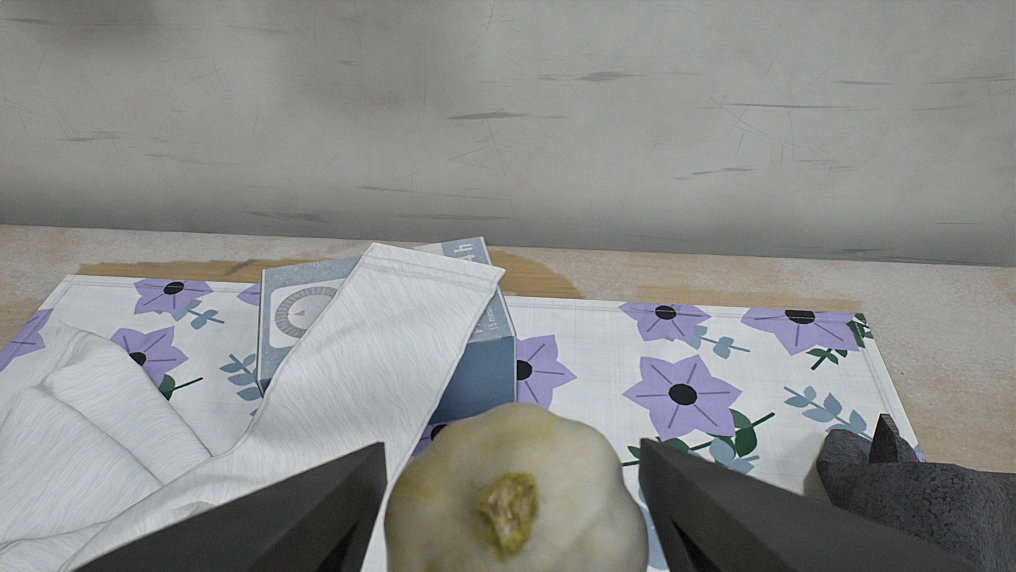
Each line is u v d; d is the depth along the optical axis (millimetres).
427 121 480
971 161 461
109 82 484
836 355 427
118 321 464
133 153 521
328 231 551
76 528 340
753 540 89
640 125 466
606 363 426
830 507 97
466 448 129
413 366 352
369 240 525
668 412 398
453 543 118
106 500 345
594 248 537
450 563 118
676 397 406
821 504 99
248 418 402
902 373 417
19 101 502
